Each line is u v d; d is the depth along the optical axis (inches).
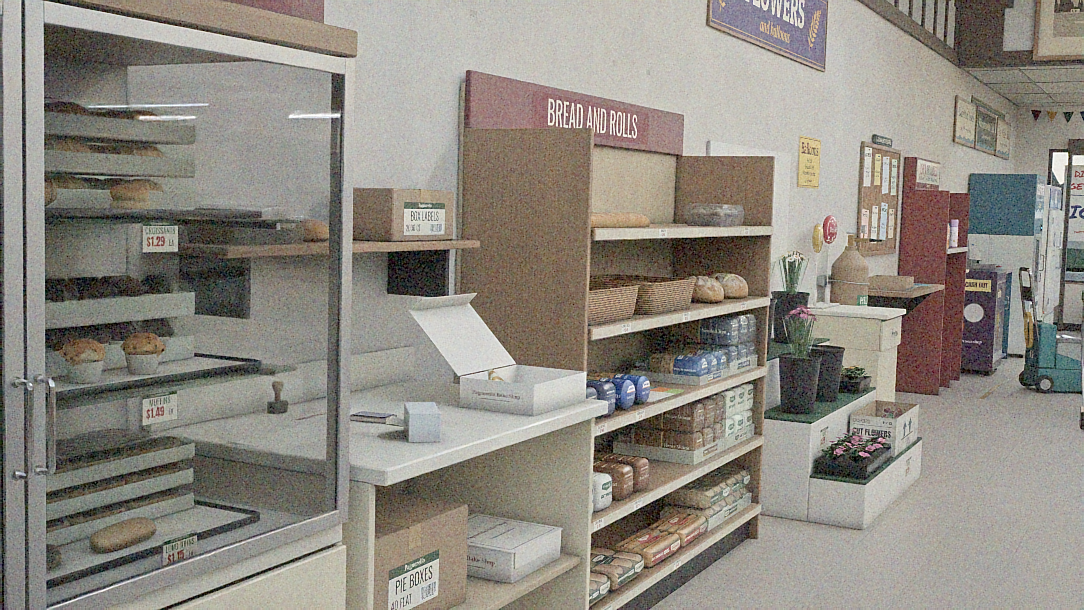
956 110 450.48
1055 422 333.84
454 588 114.21
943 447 293.59
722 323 192.67
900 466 240.37
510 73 159.30
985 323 423.81
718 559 194.47
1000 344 439.52
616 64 188.01
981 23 441.99
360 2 130.07
